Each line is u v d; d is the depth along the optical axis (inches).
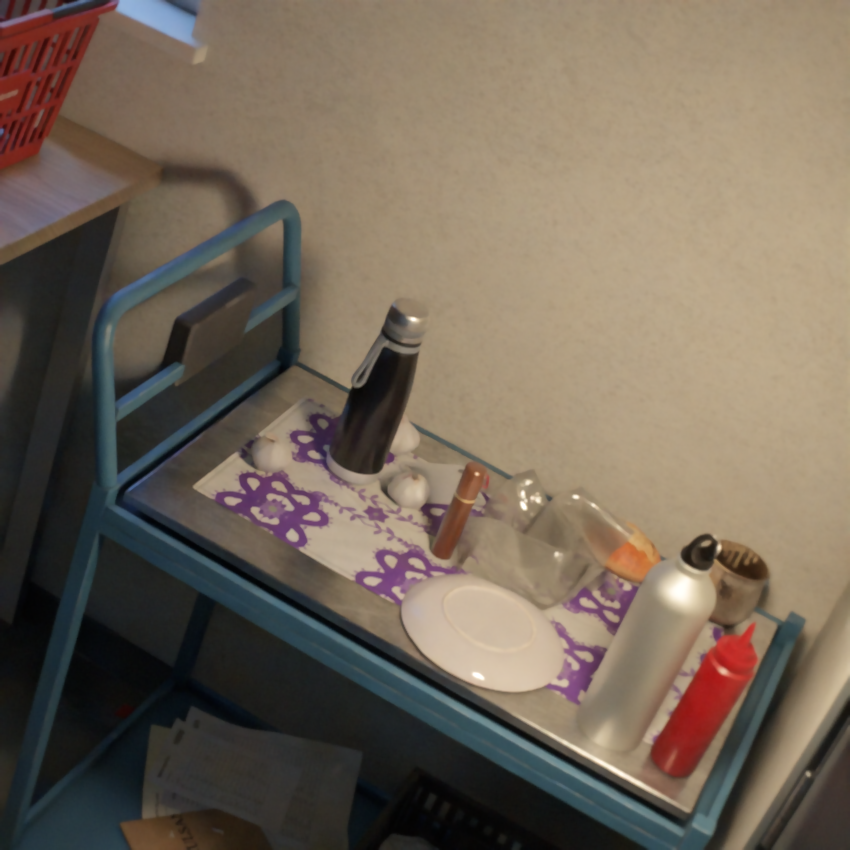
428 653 75.04
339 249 96.02
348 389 93.52
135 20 95.59
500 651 75.44
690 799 71.74
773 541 89.85
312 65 92.82
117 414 77.29
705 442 89.77
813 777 55.50
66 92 94.48
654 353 89.40
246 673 109.92
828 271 83.49
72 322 103.17
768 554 90.24
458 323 94.18
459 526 80.61
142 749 100.77
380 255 94.96
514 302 92.17
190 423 86.24
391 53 90.43
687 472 90.85
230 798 99.14
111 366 76.07
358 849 91.02
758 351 86.66
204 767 100.80
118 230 100.05
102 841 93.68
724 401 88.48
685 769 72.41
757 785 76.60
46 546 114.14
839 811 45.34
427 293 94.42
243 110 95.76
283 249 91.65
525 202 89.86
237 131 96.41
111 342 75.67
